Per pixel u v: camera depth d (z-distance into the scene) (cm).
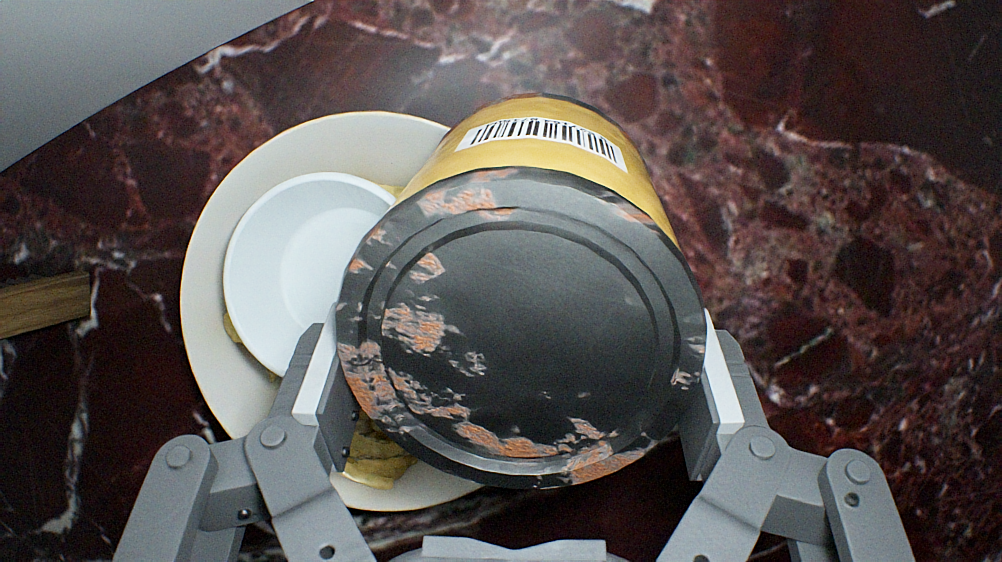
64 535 35.4
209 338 28.0
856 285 31.4
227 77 30.5
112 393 33.5
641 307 11.2
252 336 23.5
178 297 32.5
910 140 30.0
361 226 26.5
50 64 23.2
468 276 11.3
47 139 30.9
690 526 8.8
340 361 12.6
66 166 31.5
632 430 12.8
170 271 32.3
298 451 10.6
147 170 31.4
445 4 29.7
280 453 10.5
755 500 9.7
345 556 8.5
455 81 30.3
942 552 33.9
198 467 10.2
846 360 32.0
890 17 29.1
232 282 23.2
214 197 26.0
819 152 30.3
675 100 30.2
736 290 31.6
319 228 26.5
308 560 8.4
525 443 13.2
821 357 32.0
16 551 35.8
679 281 10.8
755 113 30.1
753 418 11.7
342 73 30.4
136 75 28.9
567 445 13.1
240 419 28.3
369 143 27.0
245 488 10.6
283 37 30.2
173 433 33.8
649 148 30.6
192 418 33.6
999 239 30.7
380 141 26.9
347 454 12.7
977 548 33.8
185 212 31.7
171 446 10.6
